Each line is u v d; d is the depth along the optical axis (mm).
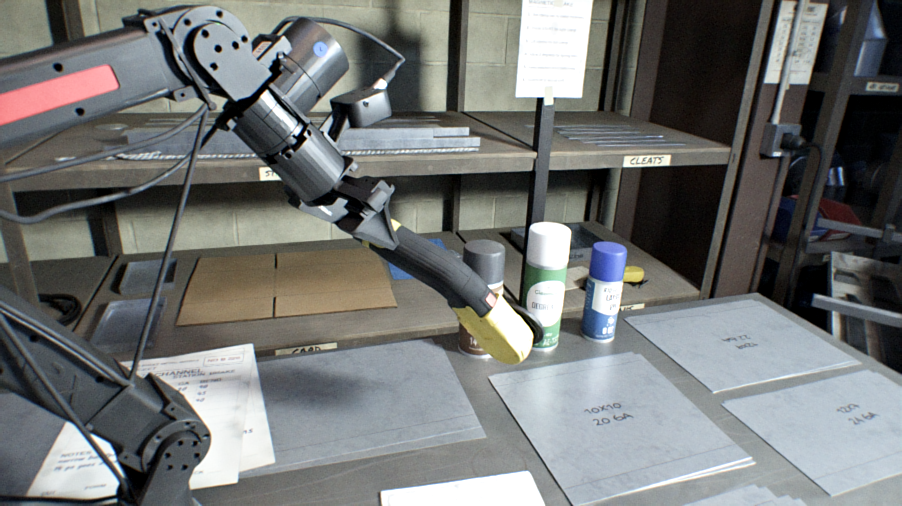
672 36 2329
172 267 1891
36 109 363
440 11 2086
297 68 476
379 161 1399
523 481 645
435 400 779
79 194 1914
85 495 593
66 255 1969
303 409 748
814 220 2130
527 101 2320
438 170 1456
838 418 780
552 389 815
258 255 2002
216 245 2125
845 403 813
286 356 864
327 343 1531
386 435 709
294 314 1620
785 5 1725
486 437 716
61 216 1920
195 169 1268
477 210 2424
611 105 2385
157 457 485
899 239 1640
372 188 513
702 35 2168
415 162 1429
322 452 675
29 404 726
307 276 1861
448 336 943
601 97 2421
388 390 795
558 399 793
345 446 687
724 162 1747
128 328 1517
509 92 2281
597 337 945
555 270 864
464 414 754
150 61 400
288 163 500
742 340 971
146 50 397
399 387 803
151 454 483
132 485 496
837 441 734
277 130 479
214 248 2062
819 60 1988
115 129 1565
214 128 499
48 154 1271
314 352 878
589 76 2368
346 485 630
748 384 849
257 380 801
